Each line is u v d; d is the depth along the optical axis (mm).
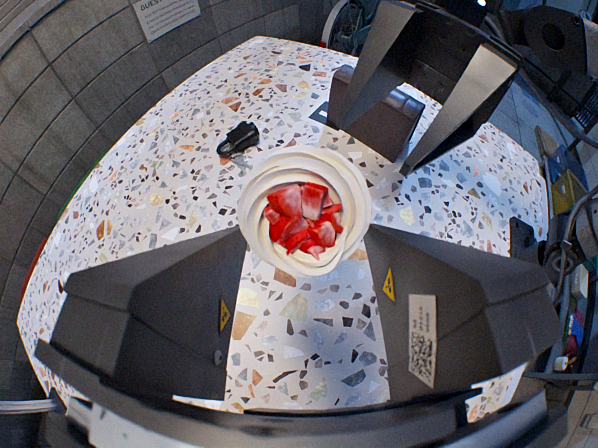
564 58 56
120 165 386
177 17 685
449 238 301
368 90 124
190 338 54
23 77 253
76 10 282
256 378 235
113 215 336
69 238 319
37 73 304
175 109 445
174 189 351
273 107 423
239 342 255
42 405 117
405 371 60
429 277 54
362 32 1407
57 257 302
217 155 376
